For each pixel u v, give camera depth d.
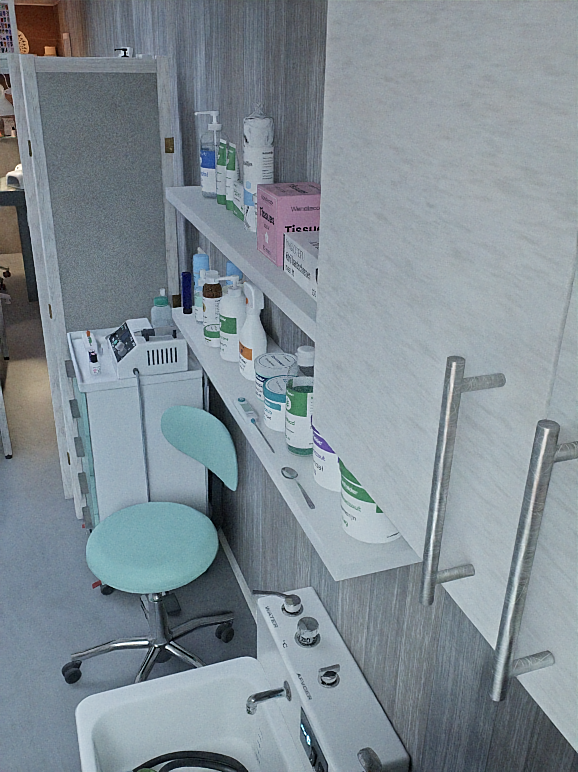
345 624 1.654
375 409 0.688
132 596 2.531
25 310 5.149
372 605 1.490
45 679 2.198
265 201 1.303
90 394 2.189
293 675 1.570
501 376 0.487
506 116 0.452
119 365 2.215
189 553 1.929
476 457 0.534
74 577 2.615
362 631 1.561
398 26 0.560
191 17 2.263
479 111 0.478
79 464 2.831
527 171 0.440
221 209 1.713
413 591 1.303
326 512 1.201
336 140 0.694
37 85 2.264
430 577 0.539
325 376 0.799
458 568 0.553
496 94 0.459
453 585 0.590
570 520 0.444
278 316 1.828
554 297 0.432
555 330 0.435
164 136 2.444
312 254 1.115
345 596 1.631
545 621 0.480
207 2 2.073
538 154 0.429
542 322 0.445
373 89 0.611
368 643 1.537
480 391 0.518
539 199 0.433
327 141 0.714
